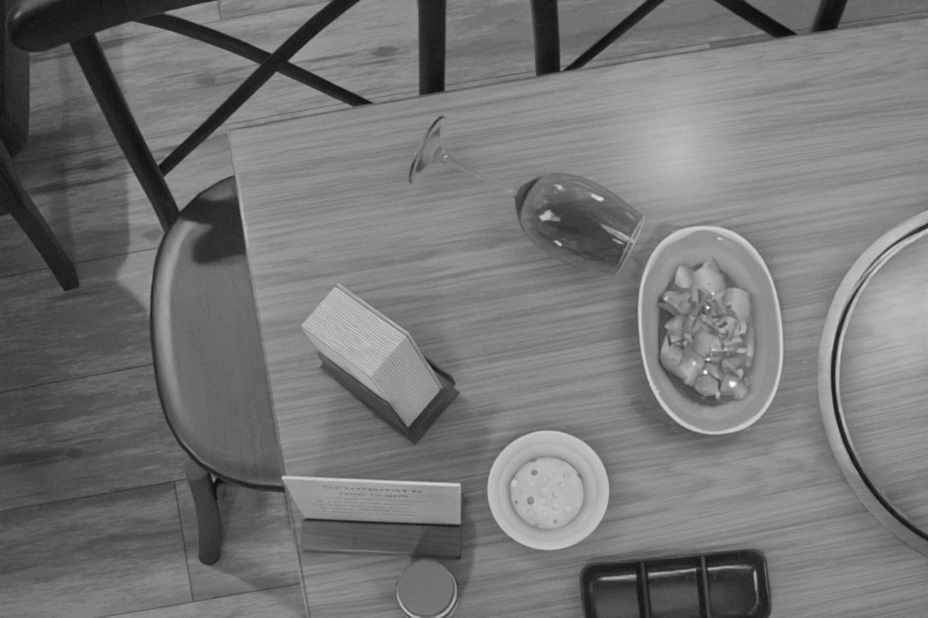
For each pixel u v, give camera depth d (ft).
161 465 7.418
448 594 4.456
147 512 7.362
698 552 4.915
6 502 7.365
